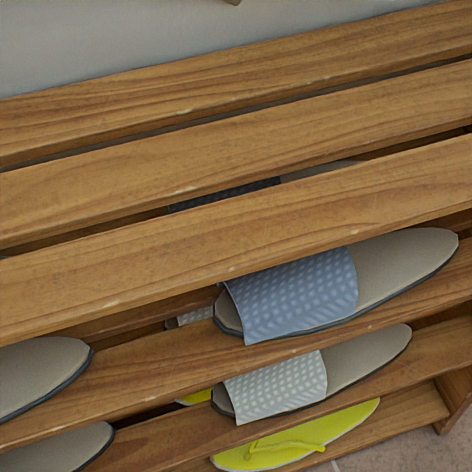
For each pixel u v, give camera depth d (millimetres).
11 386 535
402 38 561
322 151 494
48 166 478
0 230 448
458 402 884
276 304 549
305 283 550
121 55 530
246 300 550
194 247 446
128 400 547
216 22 537
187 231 453
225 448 705
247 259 443
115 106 510
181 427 713
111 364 563
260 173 485
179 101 515
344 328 588
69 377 545
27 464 673
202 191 478
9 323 413
